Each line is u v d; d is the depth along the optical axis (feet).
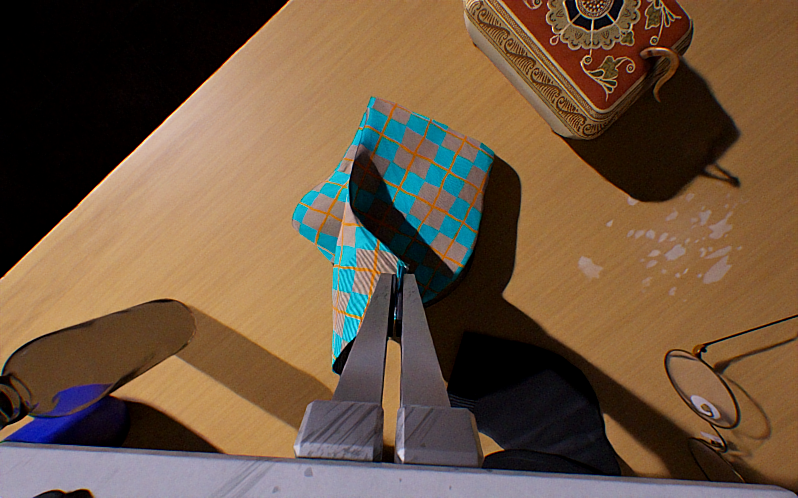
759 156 0.584
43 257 0.606
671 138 0.580
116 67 3.198
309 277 0.612
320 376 0.639
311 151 0.582
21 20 3.132
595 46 0.413
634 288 0.616
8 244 3.429
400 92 0.569
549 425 0.645
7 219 3.394
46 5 3.123
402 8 0.551
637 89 0.433
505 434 0.645
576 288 0.616
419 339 0.282
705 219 0.599
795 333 0.629
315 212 0.503
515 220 0.599
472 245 0.537
